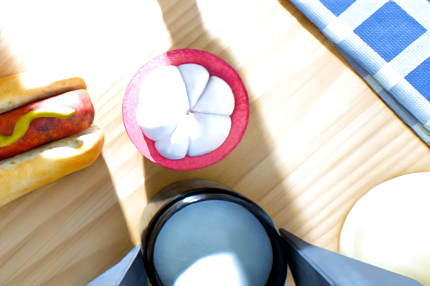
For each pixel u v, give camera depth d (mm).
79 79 191
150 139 193
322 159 213
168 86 178
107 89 225
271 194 216
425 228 184
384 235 196
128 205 225
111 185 226
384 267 195
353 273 133
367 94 209
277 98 214
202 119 177
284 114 214
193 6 218
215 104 176
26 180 189
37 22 228
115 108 224
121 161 225
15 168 184
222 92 177
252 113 216
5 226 234
